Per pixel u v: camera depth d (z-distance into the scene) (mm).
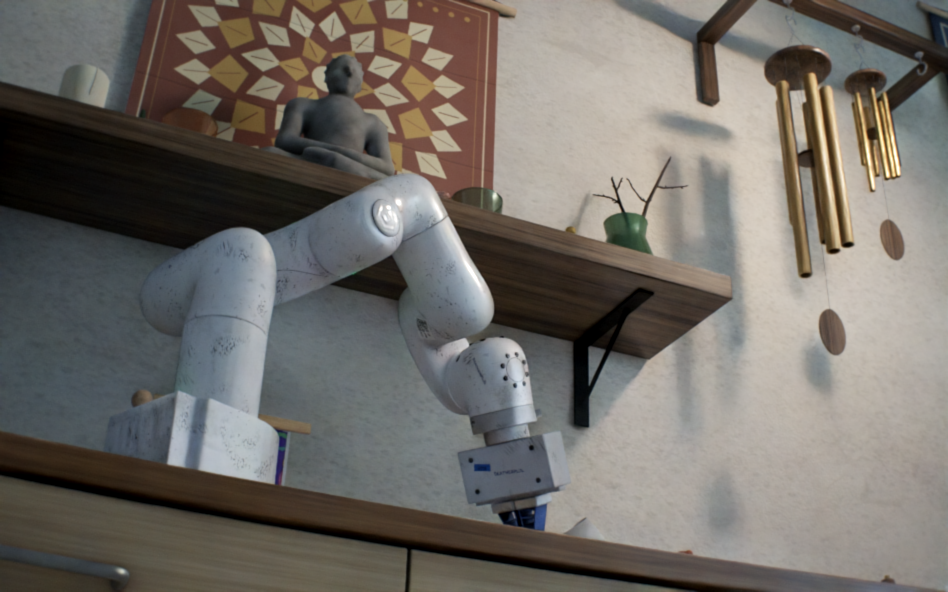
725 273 1963
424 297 1371
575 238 1562
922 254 2207
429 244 1354
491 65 1924
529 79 1965
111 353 1463
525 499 1373
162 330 1193
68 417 1405
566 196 1889
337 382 1580
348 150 1539
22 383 1397
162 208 1473
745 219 2039
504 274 1593
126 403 1444
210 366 1061
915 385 2046
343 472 1528
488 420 1375
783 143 1893
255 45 1743
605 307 1666
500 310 1684
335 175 1446
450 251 1363
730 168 2078
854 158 2241
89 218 1498
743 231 2024
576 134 1956
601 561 1053
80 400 1420
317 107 1601
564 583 1042
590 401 1738
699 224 1986
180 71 1669
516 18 2015
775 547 1765
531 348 1735
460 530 1009
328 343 1599
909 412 2011
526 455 1368
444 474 1587
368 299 1655
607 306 1664
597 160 1951
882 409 1985
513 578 1023
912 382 2046
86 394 1427
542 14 2046
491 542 1016
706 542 1717
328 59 1794
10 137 1344
